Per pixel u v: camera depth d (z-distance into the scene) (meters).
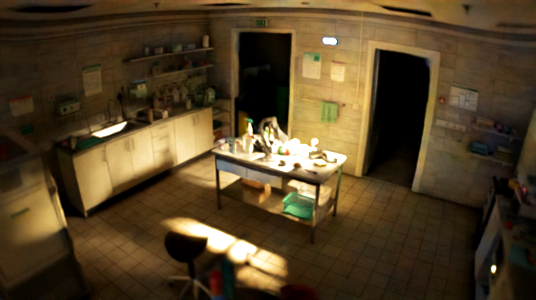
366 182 4.908
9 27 2.805
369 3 2.853
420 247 3.406
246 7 4.986
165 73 4.928
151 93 4.990
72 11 2.494
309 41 4.732
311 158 3.682
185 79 5.569
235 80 5.751
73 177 3.575
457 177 4.177
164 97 5.060
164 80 5.155
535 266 1.772
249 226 3.821
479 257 2.786
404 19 3.853
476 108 3.704
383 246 3.463
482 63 3.464
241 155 3.715
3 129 2.990
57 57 3.372
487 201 3.230
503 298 1.692
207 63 5.728
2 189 1.722
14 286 1.891
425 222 3.873
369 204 4.310
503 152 3.493
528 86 3.223
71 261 2.324
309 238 3.625
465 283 2.777
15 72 2.960
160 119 4.579
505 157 3.486
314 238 3.625
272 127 3.502
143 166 4.473
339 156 3.755
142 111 4.898
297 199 3.809
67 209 3.887
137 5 3.092
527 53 3.117
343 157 3.731
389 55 8.035
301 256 3.335
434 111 4.084
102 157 3.810
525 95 3.274
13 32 2.822
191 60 5.565
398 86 7.929
